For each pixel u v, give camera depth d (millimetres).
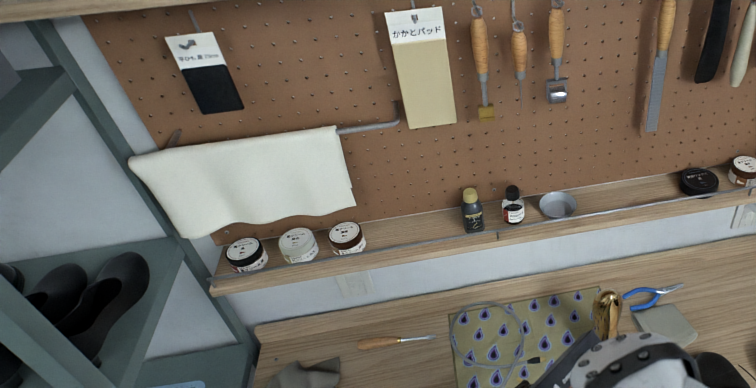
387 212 1051
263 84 835
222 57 756
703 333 1187
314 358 1173
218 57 754
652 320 1194
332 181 893
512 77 918
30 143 841
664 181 1151
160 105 822
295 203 910
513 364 1125
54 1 546
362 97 884
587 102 983
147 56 773
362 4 789
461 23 838
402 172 997
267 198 885
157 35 758
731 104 1056
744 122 1094
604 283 1306
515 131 991
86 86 776
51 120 825
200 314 1154
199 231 885
